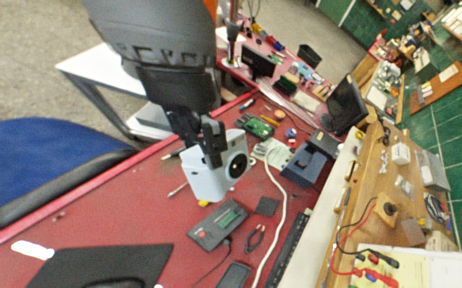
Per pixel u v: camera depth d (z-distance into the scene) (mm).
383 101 1621
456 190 679
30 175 584
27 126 629
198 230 480
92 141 705
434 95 1321
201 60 194
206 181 276
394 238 429
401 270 250
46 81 1026
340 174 636
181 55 176
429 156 694
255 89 912
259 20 2677
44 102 978
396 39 4525
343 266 324
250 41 1097
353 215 397
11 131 604
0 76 938
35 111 942
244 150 368
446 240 473
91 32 1295
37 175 591
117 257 404
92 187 439
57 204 398
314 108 1089
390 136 698
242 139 356
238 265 512
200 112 221
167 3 151
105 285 361
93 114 1066
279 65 1135
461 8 2421
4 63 971
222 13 748
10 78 954
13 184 557
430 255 234
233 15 692
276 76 1061
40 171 599
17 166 580
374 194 471
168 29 160
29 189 567
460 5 2577
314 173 705
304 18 3713
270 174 708
